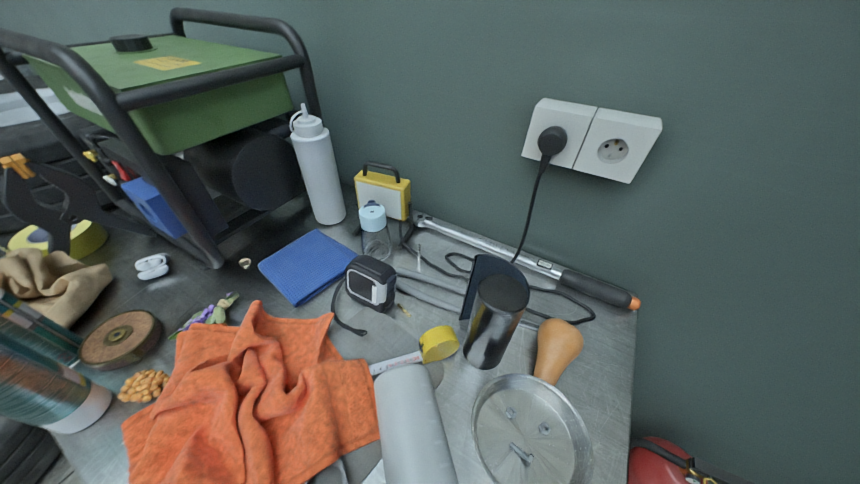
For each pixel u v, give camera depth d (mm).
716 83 359
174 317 525
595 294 552
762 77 337
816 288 427
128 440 367
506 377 417
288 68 523
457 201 686
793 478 652
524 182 569
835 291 418
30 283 502
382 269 499
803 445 591
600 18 378
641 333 635
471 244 656
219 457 355
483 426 395
